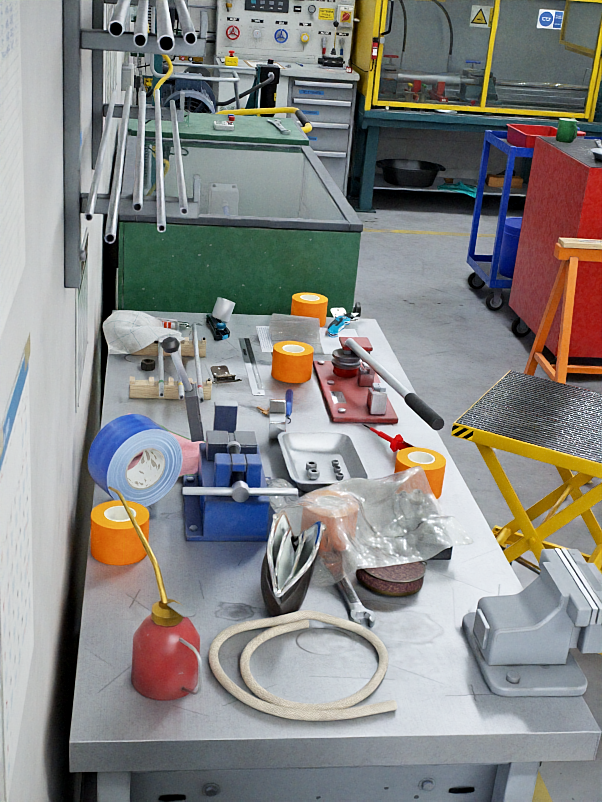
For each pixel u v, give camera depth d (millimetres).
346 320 2622
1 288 775
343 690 1376
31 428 1035
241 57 7326
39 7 1015
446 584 1620
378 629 1502
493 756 1337
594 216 4499
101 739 1261
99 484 1732
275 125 3836
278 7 7214
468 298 5850
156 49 1320
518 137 5453
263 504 1662
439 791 1484
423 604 1566
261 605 1533
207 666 1398
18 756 988
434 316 5529
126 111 1921
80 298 1743
